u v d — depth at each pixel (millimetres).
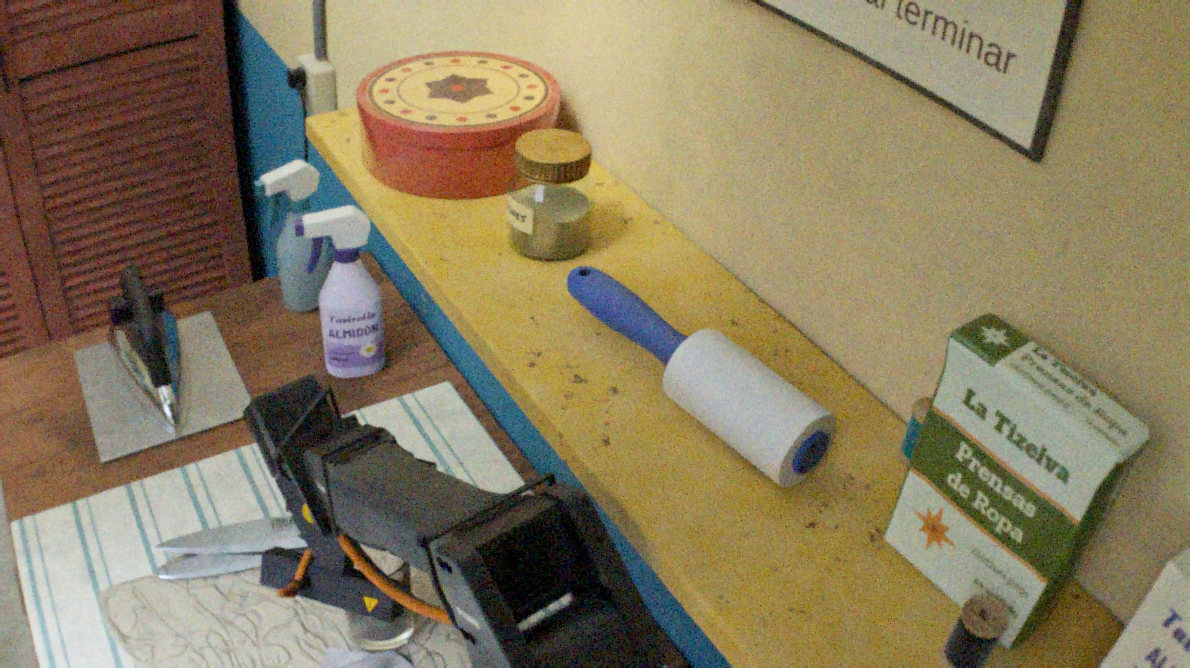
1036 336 546
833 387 685
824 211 680
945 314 607
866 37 584
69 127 1953
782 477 590
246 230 2566
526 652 511
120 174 2075
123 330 1315
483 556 527
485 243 799
